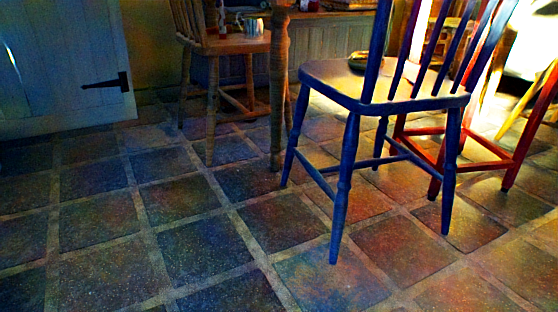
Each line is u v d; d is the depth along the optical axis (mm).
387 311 824
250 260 952
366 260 966
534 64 2012
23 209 1107
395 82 747
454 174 973
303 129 1697
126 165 1366
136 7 1943
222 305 826
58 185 1234
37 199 1155
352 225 1092
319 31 2112
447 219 1029
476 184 1311
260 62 2020
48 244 979
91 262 925
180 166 1366
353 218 1119
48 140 1527
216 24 1637
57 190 1207
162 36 2082
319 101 2040
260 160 1424
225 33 1304
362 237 1043
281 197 1205
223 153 1466
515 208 1184
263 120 1779
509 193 1263
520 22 1639
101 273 895
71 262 922
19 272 891
